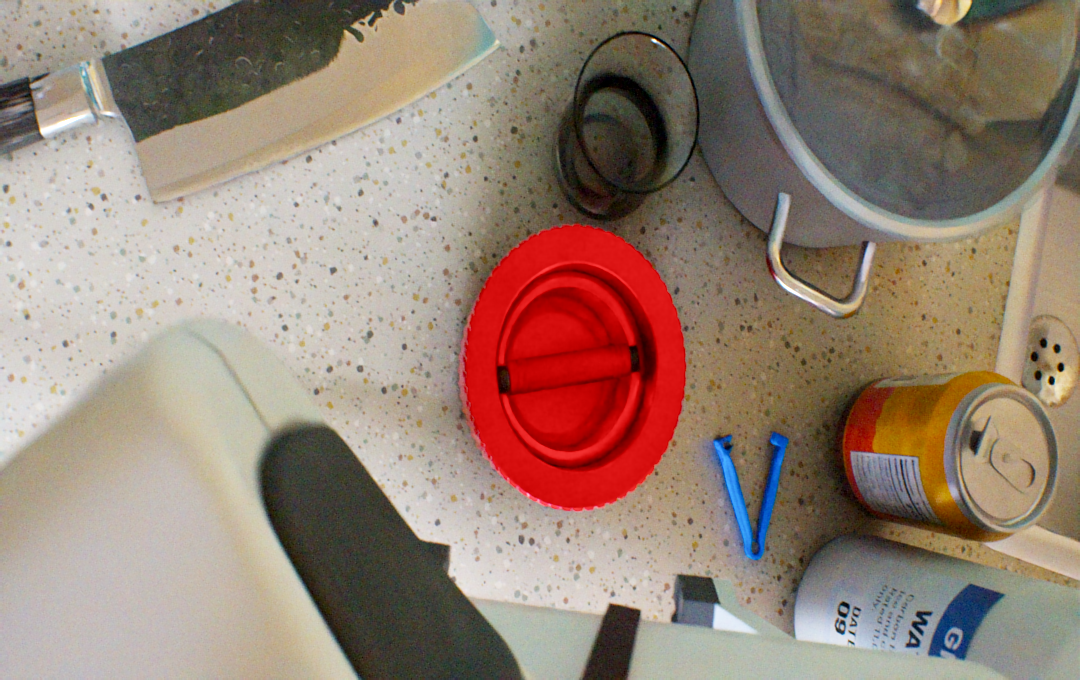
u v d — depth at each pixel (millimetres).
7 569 69
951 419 435
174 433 68
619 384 500
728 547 531
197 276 489
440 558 235
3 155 476
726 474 528
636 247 532
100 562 68
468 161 518
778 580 536
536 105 526
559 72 529
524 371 458
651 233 534
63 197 480
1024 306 571
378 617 74
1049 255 729
